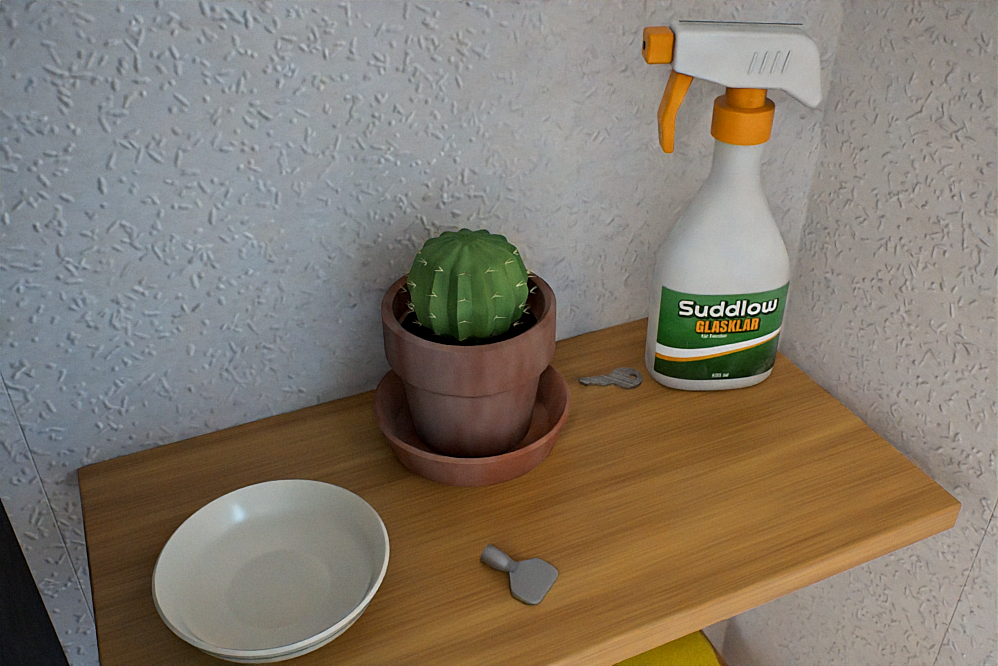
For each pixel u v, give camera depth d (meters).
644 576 0.478
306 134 0.503
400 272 0.572
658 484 0.533
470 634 0.449
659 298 0.576
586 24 0.539
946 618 0.655
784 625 0.848
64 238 0.479
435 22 0.501
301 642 0.411
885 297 0.636
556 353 0.639
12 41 0.424
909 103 0.579
